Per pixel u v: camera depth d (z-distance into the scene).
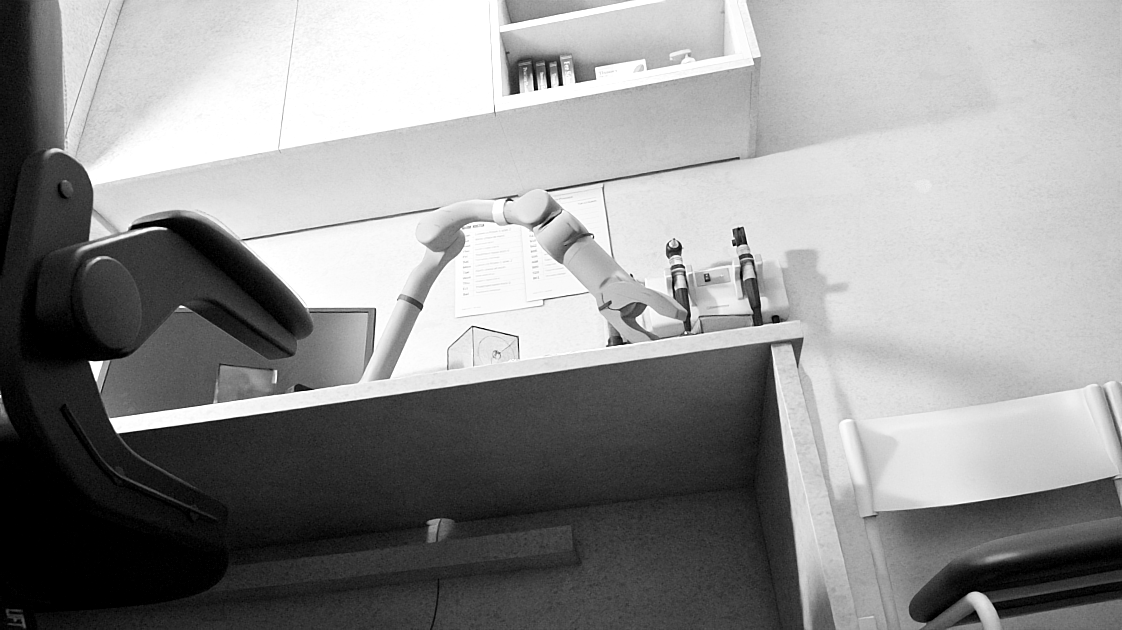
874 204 1.862
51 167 0.675
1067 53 1.977
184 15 2.106
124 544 0.796
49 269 0.631
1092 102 1.895
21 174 0.663
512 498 1.499
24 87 0.699
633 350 1.039
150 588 0.920
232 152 1.827
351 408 1.093
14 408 0.612
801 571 1.052
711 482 1.502
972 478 1.452
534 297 1.889
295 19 2.021
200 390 1.529
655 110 1.814
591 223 1.966
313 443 1.191
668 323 1.739
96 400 0.691
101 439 0.690
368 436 1.184
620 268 1.293
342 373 1.588
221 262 0.841
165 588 0.927
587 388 1.095
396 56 1.887
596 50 1.955
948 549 1.483
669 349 1.031
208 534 0.826
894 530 1.517
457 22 1.908
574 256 1.299
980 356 1.648
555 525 1.569
